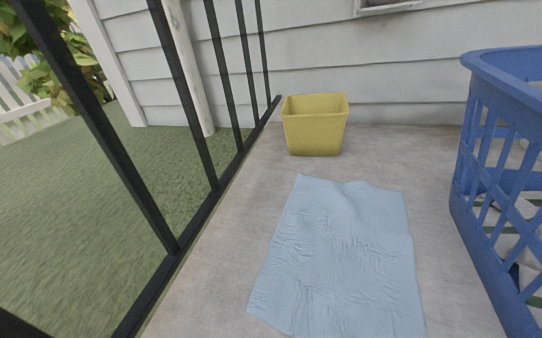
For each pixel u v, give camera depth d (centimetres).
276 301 32.0
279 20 64.8
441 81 60.1
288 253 37.9
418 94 63.4
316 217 43.6
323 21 61.1
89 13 83.0
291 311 30.3
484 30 51.8
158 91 96.4
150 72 91.6
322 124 53.9
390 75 63.5
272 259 37.5
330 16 60.0
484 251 29.7
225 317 31.4
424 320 27.8
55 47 15.4
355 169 54.2
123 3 78.5
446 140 58.7
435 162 52.1
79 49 166.8
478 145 55.1
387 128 68.2
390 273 33.0
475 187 31.6
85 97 17.5
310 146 58.9
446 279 31.4
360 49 62.1
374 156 57.5
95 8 83.6
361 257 35.5
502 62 33.2
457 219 37.4
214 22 34.6
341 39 62.6
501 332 26.0
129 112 106.7
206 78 85.0
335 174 53.8
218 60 37.8
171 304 34.0
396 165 53.3
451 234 36.8
